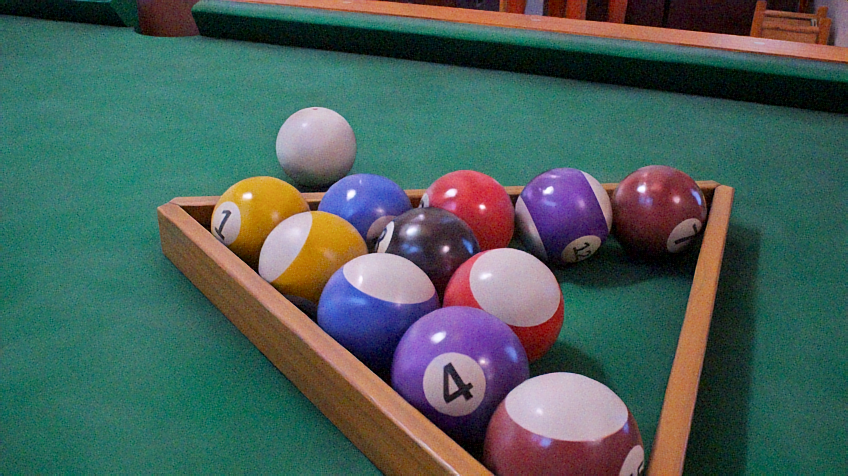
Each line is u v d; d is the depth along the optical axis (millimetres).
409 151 653
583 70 848
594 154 654
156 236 506
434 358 306
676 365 333
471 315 319
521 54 860
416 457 291
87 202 551
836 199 579
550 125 720
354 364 330
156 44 985
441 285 394
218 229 434
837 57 783
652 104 786
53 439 332
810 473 321
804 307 439
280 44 993
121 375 373
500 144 672
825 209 562
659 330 416
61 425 340
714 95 812
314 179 557
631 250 476
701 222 462
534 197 456
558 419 267
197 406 354
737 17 4233
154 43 990
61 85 815
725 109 776
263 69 882
